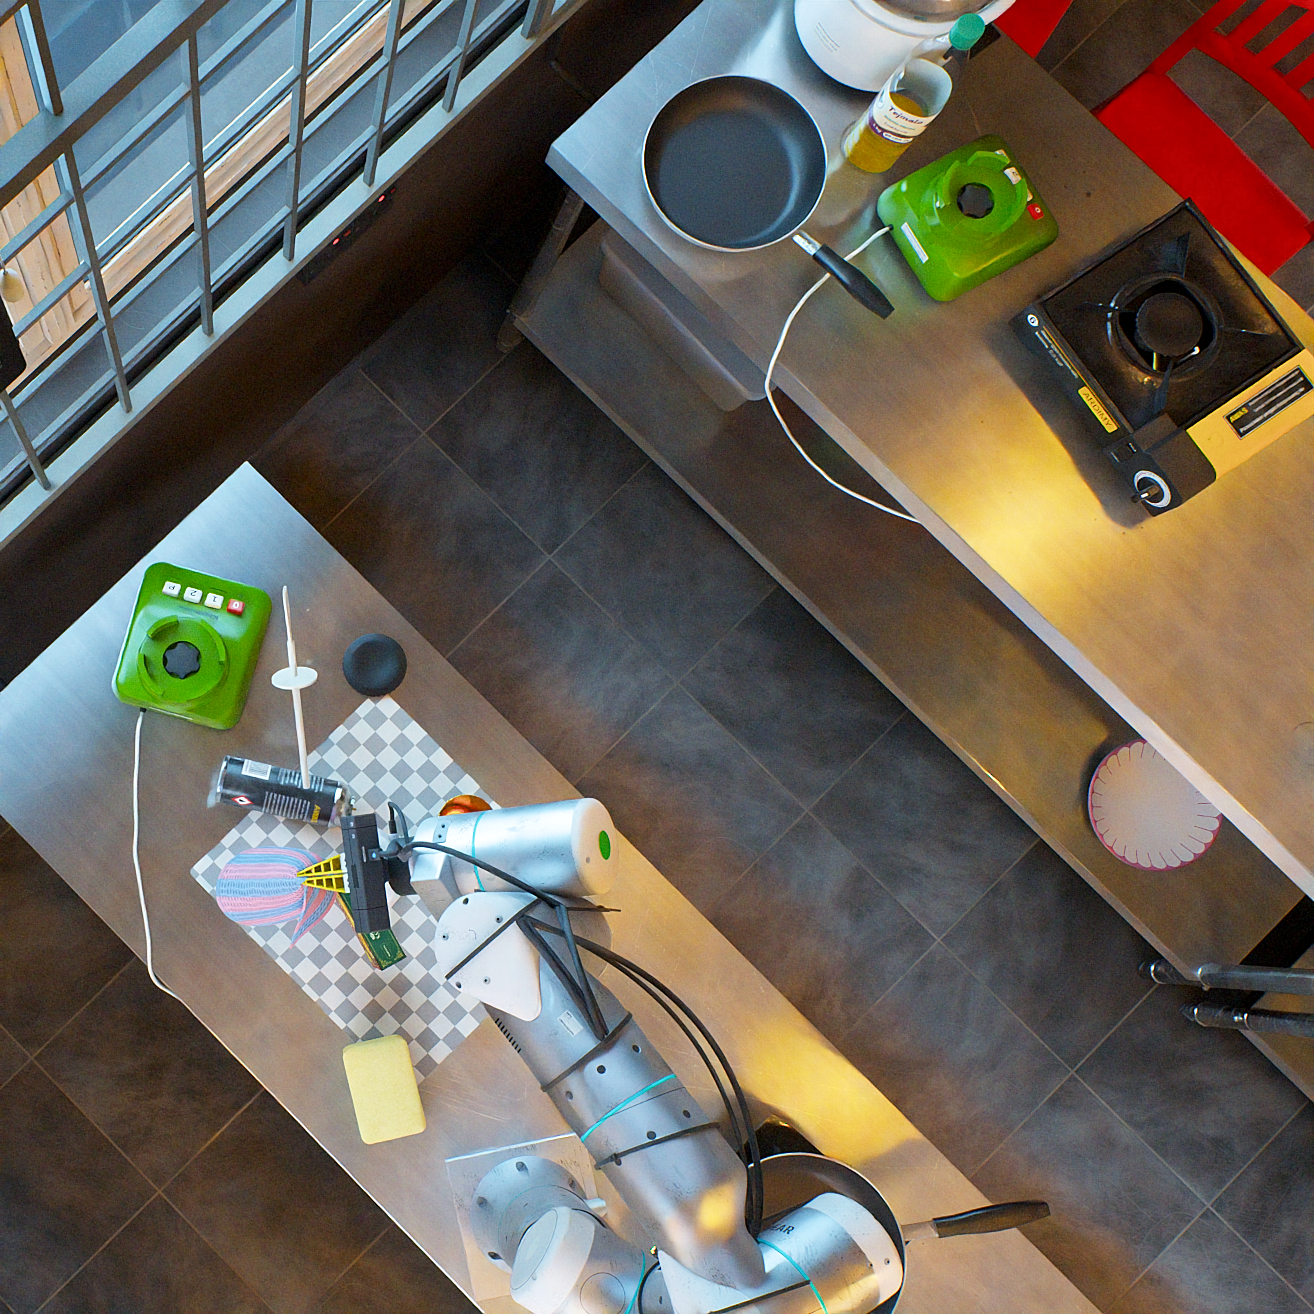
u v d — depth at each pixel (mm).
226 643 2059
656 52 2227
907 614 2760
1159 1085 2882
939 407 2179
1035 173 2210
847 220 2204
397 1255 2853
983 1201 2079
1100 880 2717
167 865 2120
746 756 2938
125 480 2379
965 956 2903
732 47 2227
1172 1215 2860
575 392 3002
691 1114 1344
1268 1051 2704
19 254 1705
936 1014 2894
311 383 2810
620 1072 1356
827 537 2773
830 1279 1292
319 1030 2100
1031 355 2186
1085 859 2720
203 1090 2881
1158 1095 2880
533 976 1398
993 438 2175
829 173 2210
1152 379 2096
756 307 2192
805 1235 1318
